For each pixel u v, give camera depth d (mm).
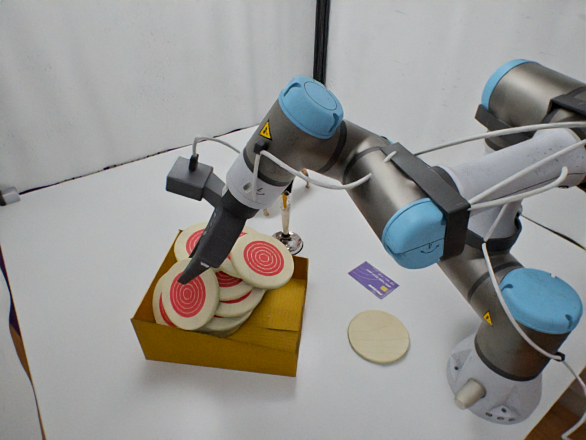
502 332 497
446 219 321
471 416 565
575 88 392
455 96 973
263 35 1151
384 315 690
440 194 324
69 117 948
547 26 763
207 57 1081
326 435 542
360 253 825
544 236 878
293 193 991
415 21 986
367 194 364
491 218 520
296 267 740
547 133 368
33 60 852
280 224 895
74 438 533
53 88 898
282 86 1281
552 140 360
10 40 815
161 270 649
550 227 896
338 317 697
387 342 647
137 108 1041
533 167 313
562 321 448
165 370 613
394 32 1048
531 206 912
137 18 933
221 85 1149
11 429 444
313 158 390
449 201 316
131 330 668
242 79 1178
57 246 826
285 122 364
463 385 569
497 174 348
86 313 694
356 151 399
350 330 664
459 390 546
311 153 384
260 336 657
